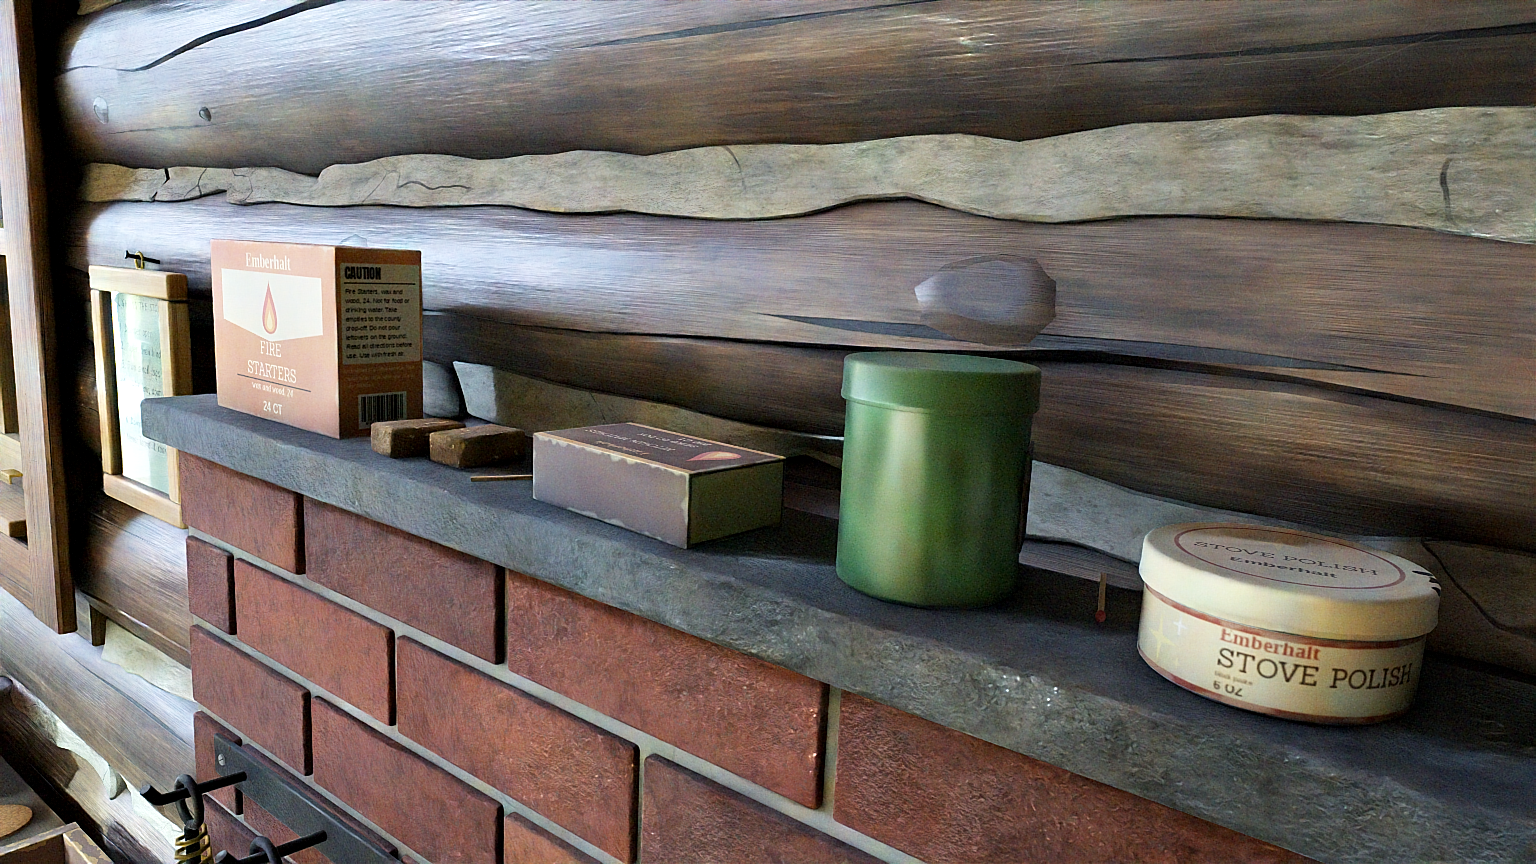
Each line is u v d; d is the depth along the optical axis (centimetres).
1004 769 35.3
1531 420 35.2
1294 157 41.0
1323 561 31.7
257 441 63.0
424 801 59.5
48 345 118.5
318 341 62.8
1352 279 38.7
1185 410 42.3
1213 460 42.5
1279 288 40.1
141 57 100.5
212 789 71.6
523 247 68.7
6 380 147.2
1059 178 47.2
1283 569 30.6
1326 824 27.0
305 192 90.6
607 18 59.9
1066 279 45.3
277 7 83.5
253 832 76.1
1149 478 45.3
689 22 56.2
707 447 48.5
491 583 52.9
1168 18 41.3
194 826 70.1
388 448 57.8
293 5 81.7
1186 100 42.8
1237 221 42.4
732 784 44.4
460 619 55.0
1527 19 34.4
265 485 67.4
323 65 79.9
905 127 52.0
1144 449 44.2
